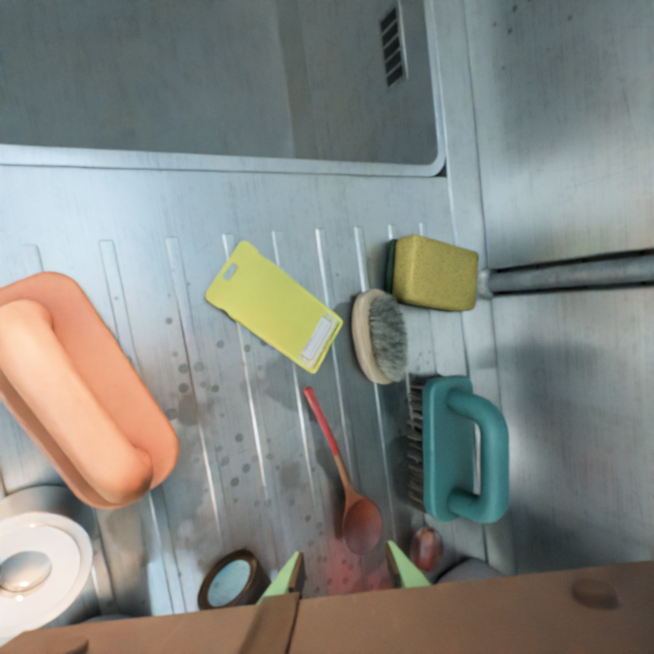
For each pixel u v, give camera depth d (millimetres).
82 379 182
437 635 53
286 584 125
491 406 345
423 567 389
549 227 398
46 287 213
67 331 219
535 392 444
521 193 418
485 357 472
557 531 451
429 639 52
